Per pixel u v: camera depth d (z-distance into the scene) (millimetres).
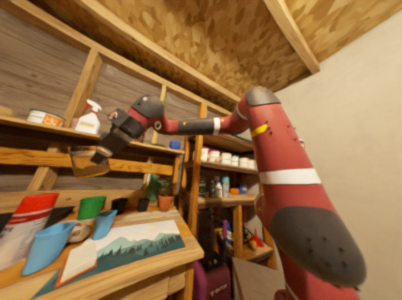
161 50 896
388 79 675
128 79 1014
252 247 889
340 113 778
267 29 751
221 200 766
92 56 837
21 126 579
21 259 340
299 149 213
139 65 1072
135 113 297
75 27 869
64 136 660
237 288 447
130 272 302
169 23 761
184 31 790
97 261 330
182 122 448
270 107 261
